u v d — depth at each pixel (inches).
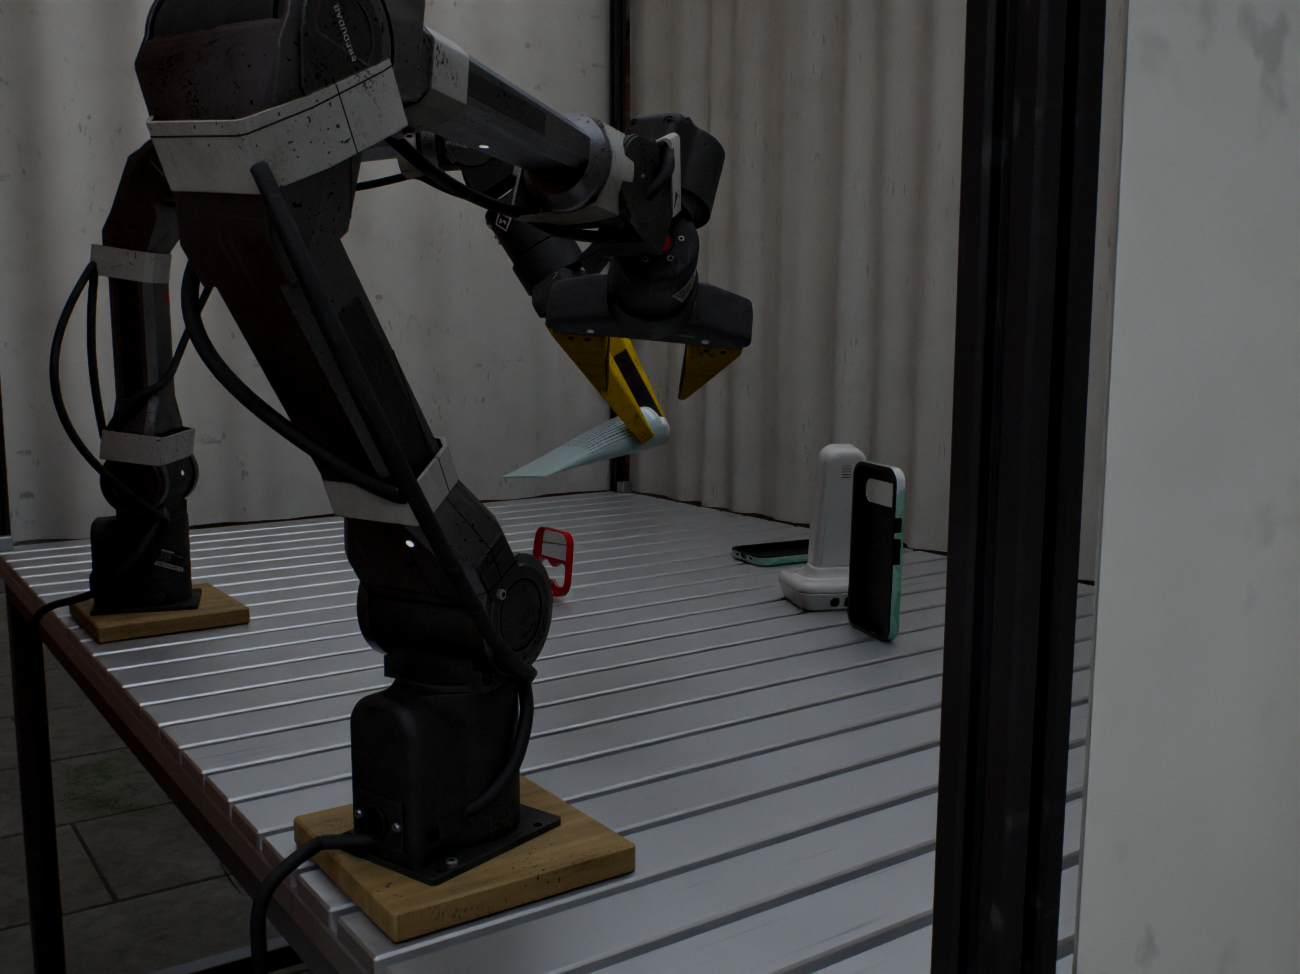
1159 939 9.79
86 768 122.41
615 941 22.42
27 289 61.56
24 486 62.78
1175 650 9.46
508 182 43.25
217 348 67.56
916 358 60.98
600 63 78.83
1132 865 9.57
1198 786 9.73
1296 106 9.26
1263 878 10.16
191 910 92.95
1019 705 9.78
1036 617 9.77
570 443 42.46
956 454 10.03
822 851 26.27
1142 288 8.86
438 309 74.32
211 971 68.40
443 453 22.67
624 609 48.71
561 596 49.69
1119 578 9.12
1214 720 9.70
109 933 89.31
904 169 61.15
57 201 61.36
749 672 39.72
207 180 18.82
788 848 26.42
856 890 24.46
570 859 24.40
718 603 49.45
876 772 30.90
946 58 58.11
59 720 136.94
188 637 43.87
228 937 88.88
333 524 68.38
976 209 9.67
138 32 62.84
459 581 20.29
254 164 18.01
